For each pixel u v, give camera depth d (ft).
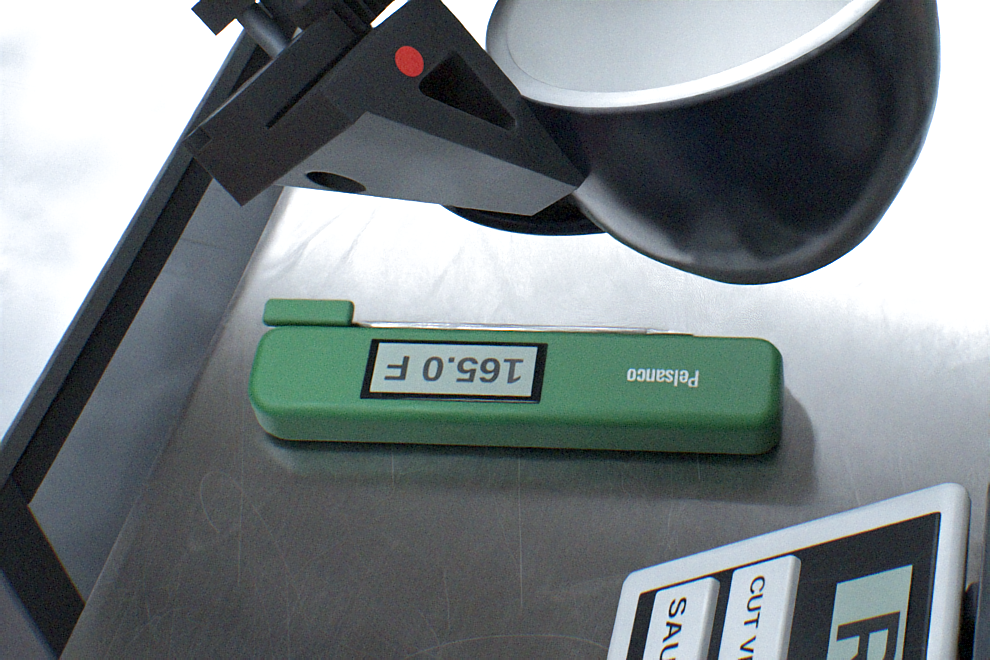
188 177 2.827
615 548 1.940
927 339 2.065
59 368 2.575
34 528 2.586
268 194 4.689
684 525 1.950
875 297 2.104
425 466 2.017
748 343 2.005
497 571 1.935
